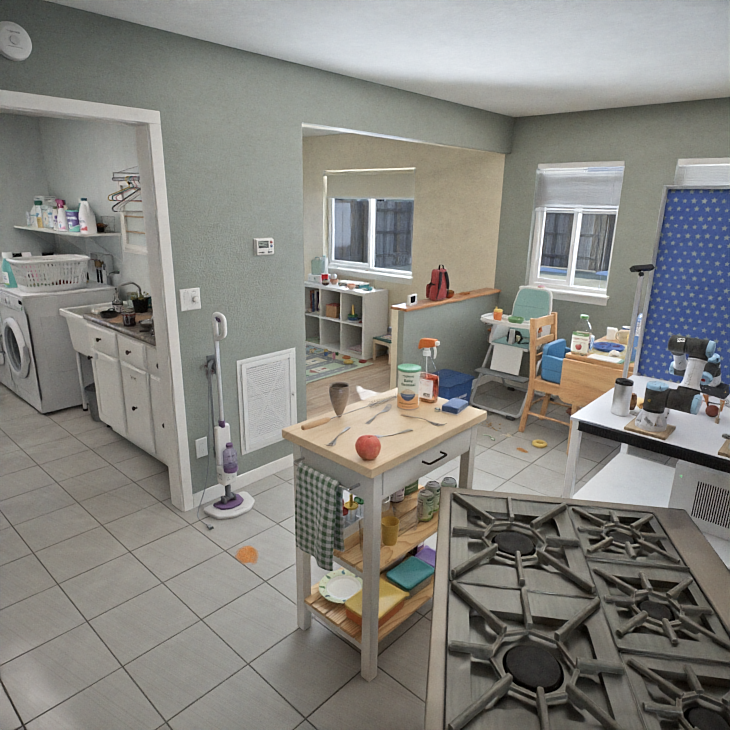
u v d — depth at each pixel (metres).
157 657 2.111
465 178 5.241
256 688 1.985
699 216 2.912
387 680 2.027
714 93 3.641
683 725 0.951
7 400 4.720
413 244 5.819
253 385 3.265
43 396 4.366
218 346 2.896
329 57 2.900
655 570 1.345
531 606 1.218
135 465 3.617
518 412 4.655
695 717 0.973
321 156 6.477
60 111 2.233
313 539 1.954
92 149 4.632
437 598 1.233
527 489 3.402
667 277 3.075
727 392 2.560
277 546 2.799
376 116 3.567
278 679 2.023
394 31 2.437
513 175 4.907
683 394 2.334
